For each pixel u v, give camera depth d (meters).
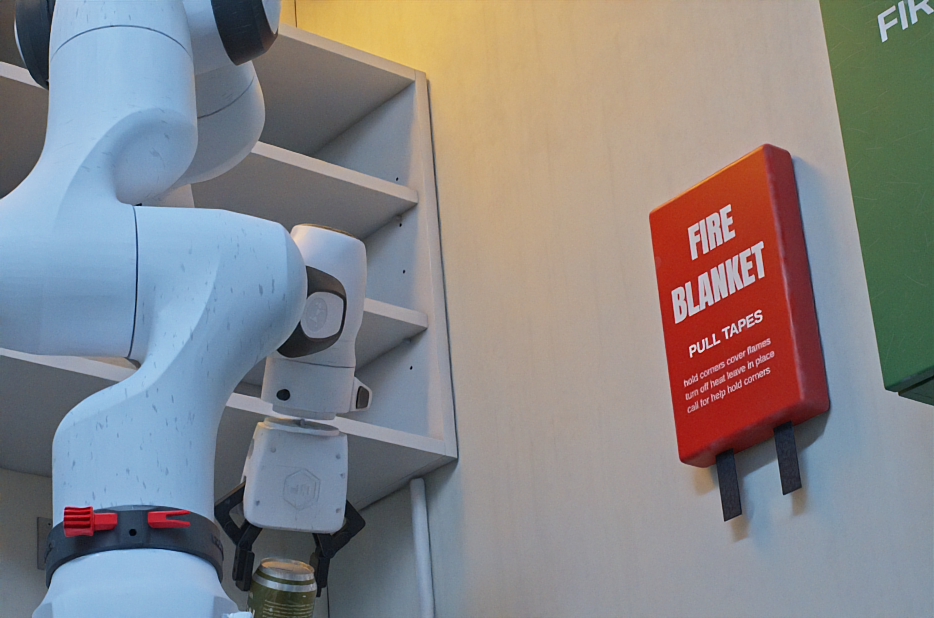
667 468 2.412
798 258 2.300
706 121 2.481
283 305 1.655
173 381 1.590
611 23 2.644
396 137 2.895
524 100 2.742
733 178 2.367
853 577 2.180
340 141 2.994
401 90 2.908
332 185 2.768
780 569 2.256
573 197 2.631
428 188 2.829
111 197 1.657
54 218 1.624
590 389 2.536
